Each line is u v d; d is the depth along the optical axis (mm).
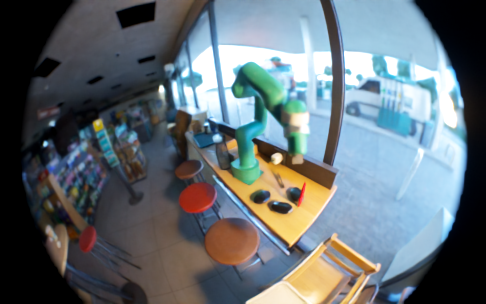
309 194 517
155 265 842
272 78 360
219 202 1803
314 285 380
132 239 1081
